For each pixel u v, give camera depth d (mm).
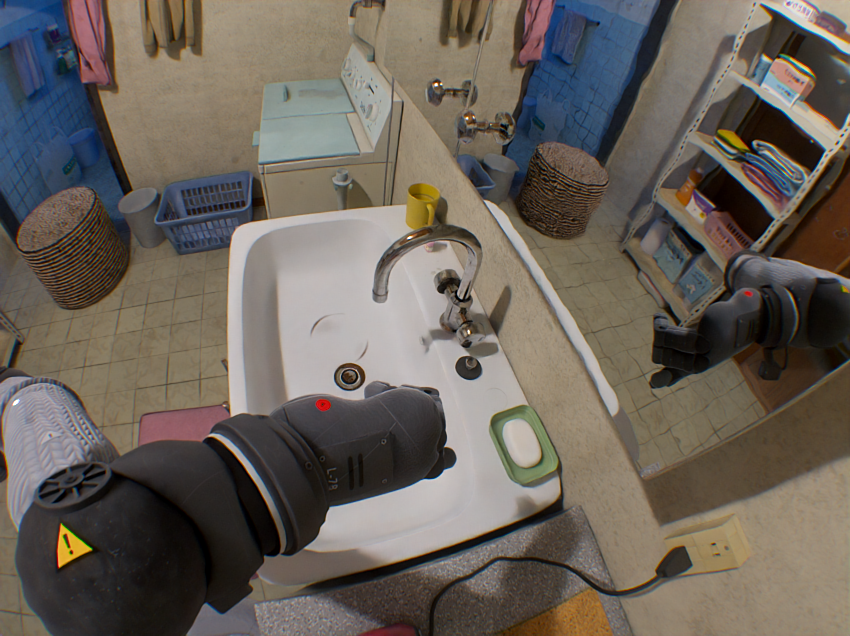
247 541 114
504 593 415
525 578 429
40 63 1446
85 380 1226
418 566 462
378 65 1203
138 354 1354
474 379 644
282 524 119
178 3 1001
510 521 498
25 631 553
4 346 1110
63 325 1352
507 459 554
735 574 241
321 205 1224
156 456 102
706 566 257
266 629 346
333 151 1088
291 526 122
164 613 72
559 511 556
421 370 748
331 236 879
